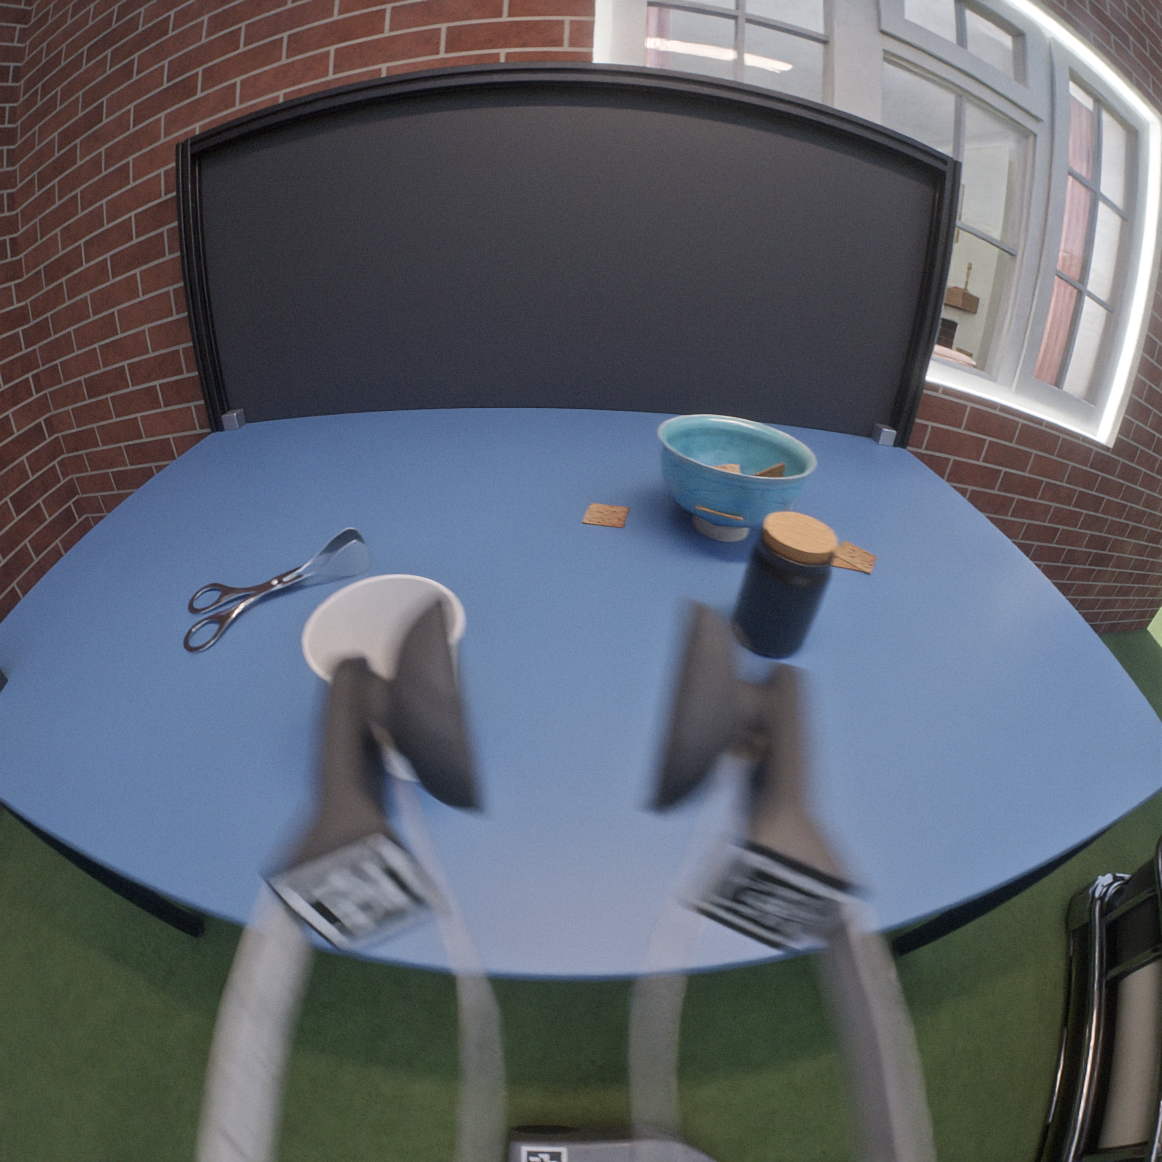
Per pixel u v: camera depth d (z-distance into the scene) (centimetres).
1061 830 22.6
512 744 32.1
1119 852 65.5
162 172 54.8
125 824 21.6
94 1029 32.8
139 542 49.9
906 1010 54.7
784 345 81.5
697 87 50.3
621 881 24.5
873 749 31.5
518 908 22.9
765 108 52.1
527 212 67.6
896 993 58.3
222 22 35.0
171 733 28.7
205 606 40.9
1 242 43.8
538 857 25.6
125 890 45.3
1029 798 25.7
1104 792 24.0
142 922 57.7
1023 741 30.3
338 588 44.5
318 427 82.2
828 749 31.8
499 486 62.4
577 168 62.9
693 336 81.3
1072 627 42.7
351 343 79.9
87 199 51.7
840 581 48.7
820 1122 40.0
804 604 35.6
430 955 20.1
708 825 27.4
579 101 55.1
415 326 79.1
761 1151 37.5
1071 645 40.0
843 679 37.4
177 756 27.2
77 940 46.6
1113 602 132.1
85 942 47.4
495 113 56.0
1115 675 35.2
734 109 54.8
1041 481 101.3
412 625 7.5
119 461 96.7
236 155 53.1
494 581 46.5
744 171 62.0
